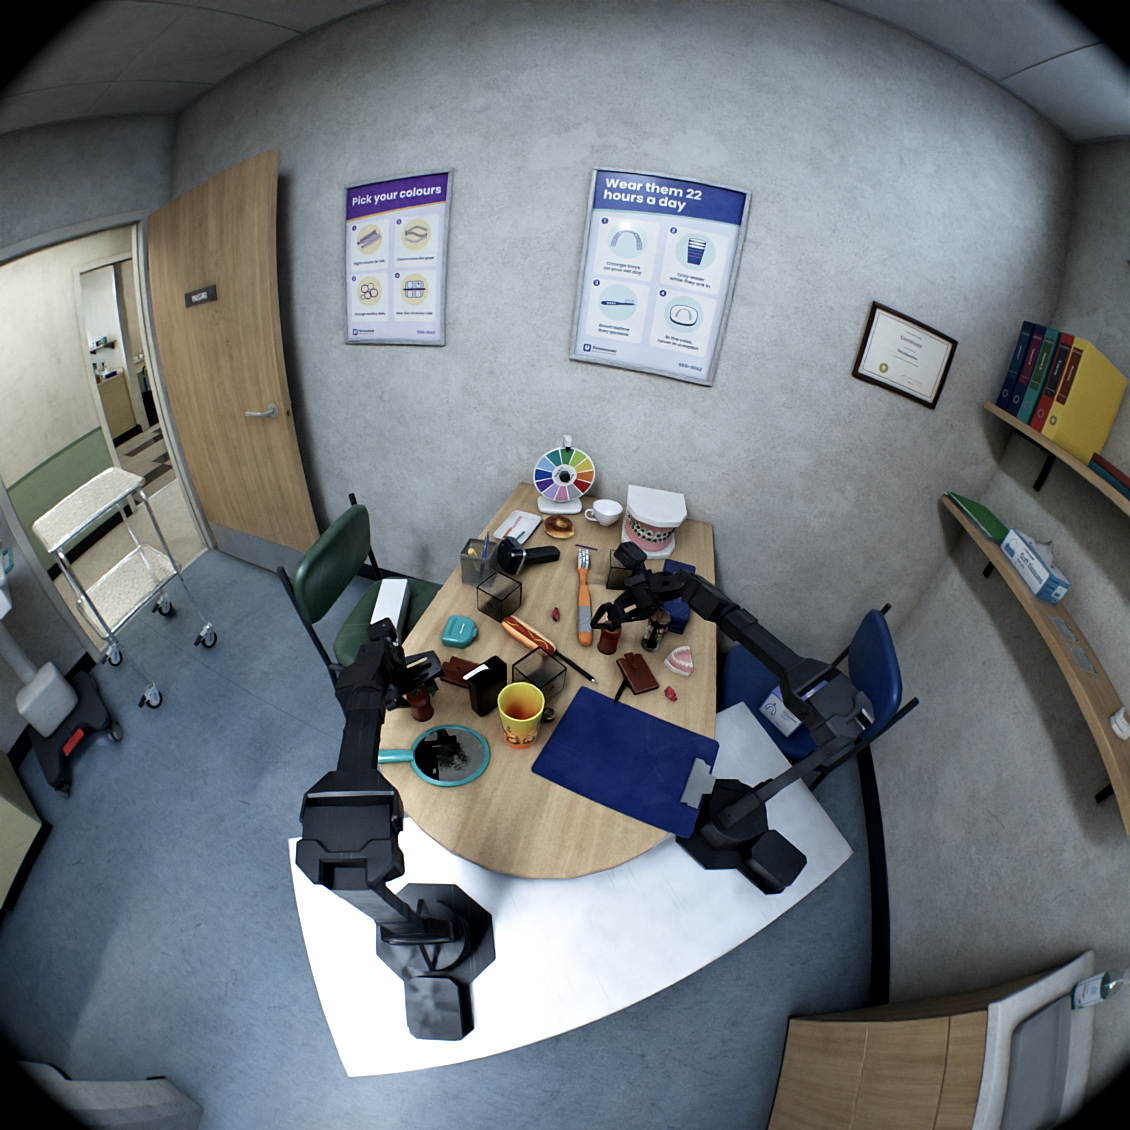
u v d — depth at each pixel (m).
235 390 1.369
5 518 0.694
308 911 0.495
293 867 0.551
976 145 0.423
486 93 0.730
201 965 0.587
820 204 0.772
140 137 0.515
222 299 1.111
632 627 1.051
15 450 1.072
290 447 1.489
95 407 1.692
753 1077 0.560
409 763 0.705
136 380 3.276
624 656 0.945
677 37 0.522
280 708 1.457
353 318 1.285
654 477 1.441
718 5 0.402
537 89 0.711
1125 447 0.435
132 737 1.117
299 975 0.707
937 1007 0.352
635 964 0.513
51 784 0.676
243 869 0.922
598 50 0.595
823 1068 0.410
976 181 0.508
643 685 0.897
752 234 0.891
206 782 1.115
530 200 0.959
